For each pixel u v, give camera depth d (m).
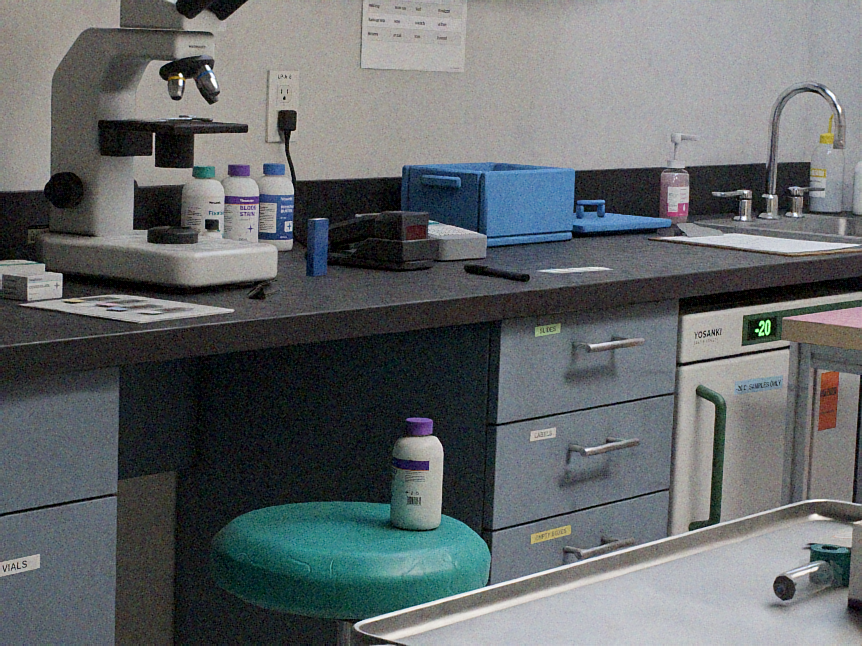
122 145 2.940
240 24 3.462
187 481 3.442
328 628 3.274
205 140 3.431
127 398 3.298
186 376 3.389
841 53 4.780
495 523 3.065
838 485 3.819
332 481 3.246
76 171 2.974
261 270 2.915
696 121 4.510
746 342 3.525
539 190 3.702
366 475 3.202
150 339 2.480
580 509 3.239
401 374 3.144
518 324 3.055
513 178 3.638
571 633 1.435
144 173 3.339
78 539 2.463
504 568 3.094
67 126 2.977
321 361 3.241
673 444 3.411
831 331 3.349
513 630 1.437
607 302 3.173
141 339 2.469
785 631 1.460
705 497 3.482
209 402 3.397
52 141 2.995
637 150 4.357
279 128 3.540
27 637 2.421
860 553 1.522
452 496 3.101
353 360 3.201
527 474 3.111
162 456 3.368
